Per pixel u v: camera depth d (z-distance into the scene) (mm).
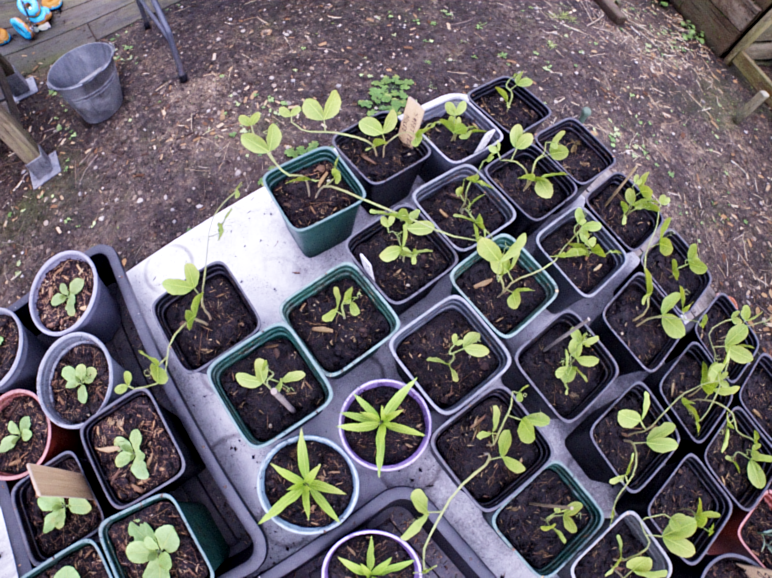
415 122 467
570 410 387
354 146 490
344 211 436
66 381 355
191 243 502
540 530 348
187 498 390
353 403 387
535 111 530
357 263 417
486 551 392
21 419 336
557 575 382
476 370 399
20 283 1215
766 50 2010
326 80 1637
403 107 1597
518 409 371
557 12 2019
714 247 1476
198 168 1434
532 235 538
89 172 1406
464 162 479
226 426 425
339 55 1706
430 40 1783
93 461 306
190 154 1456
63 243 1287
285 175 464
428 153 473
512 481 359
